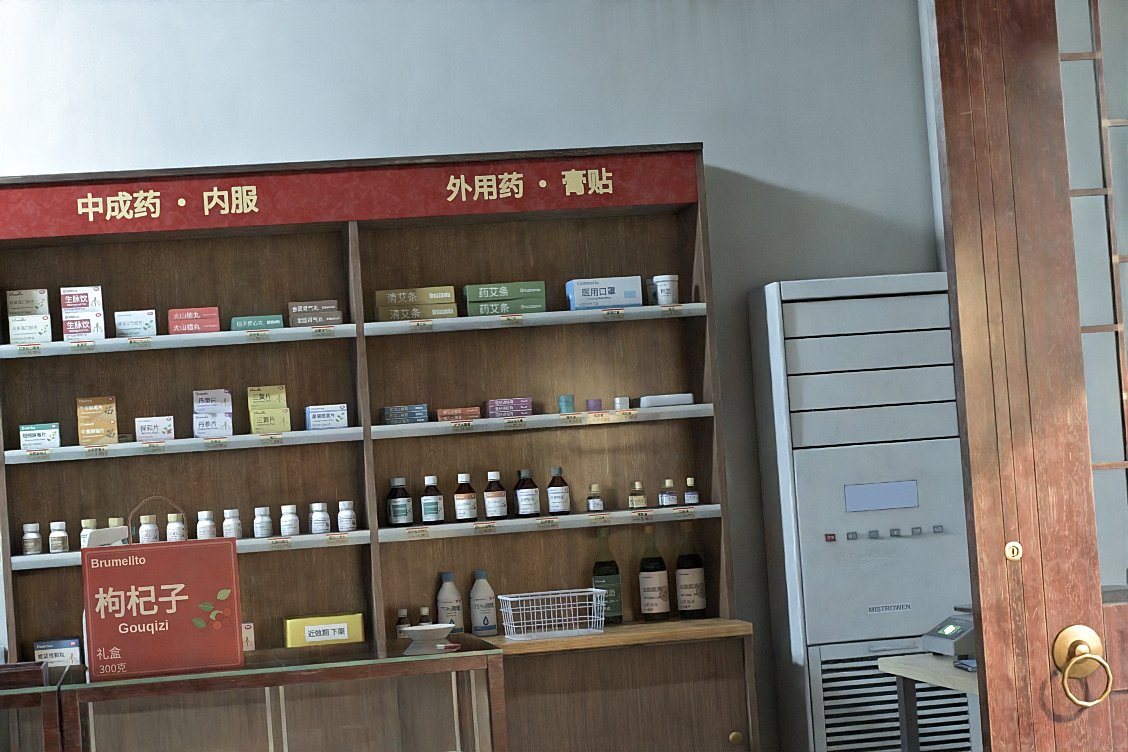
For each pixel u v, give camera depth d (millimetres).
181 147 6520
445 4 6657
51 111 6466
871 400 6474
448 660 4426
